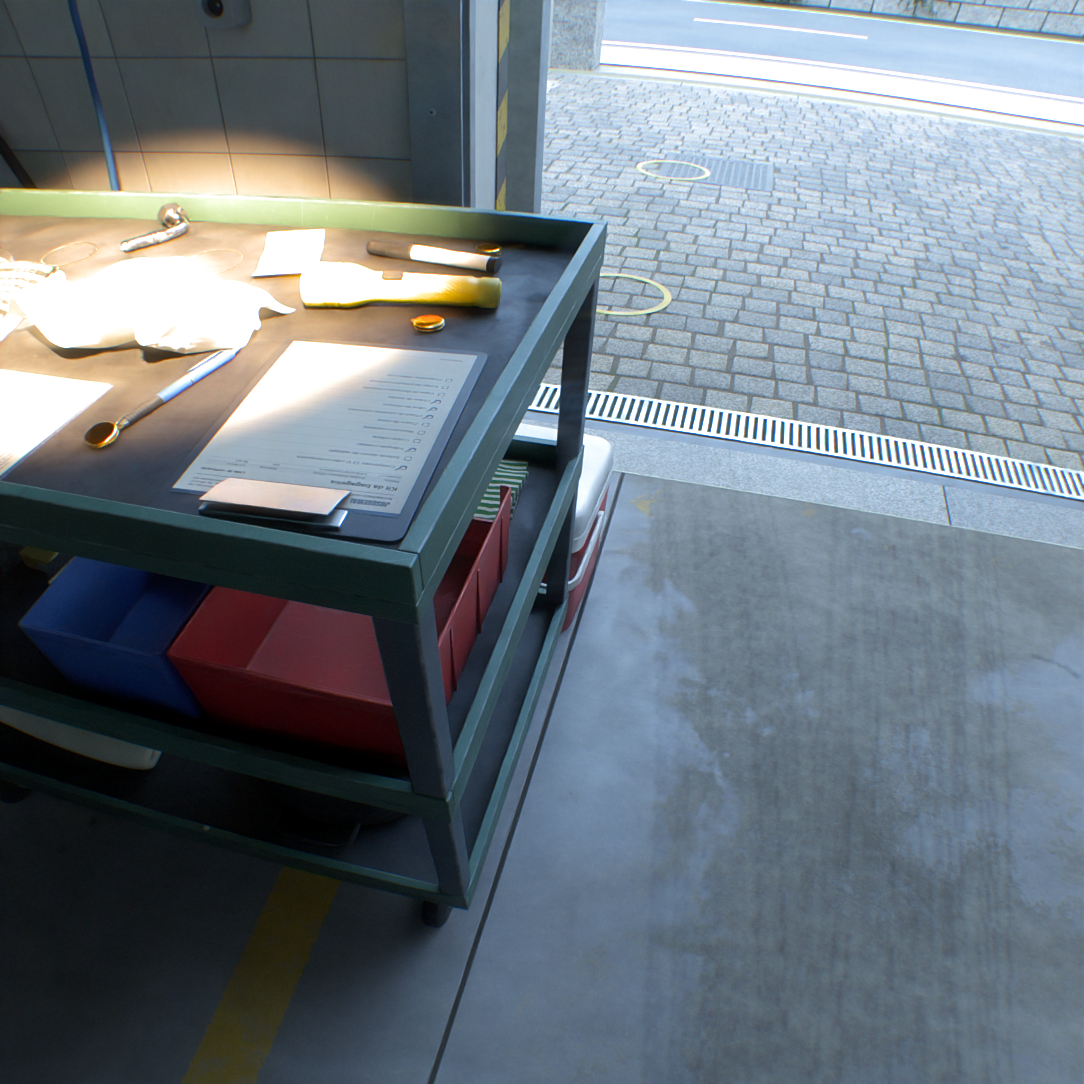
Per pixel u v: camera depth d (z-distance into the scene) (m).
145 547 0.447
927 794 1.250
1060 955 1.043
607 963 1.041
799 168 3.792
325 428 0.545
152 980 0.981
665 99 4.879
